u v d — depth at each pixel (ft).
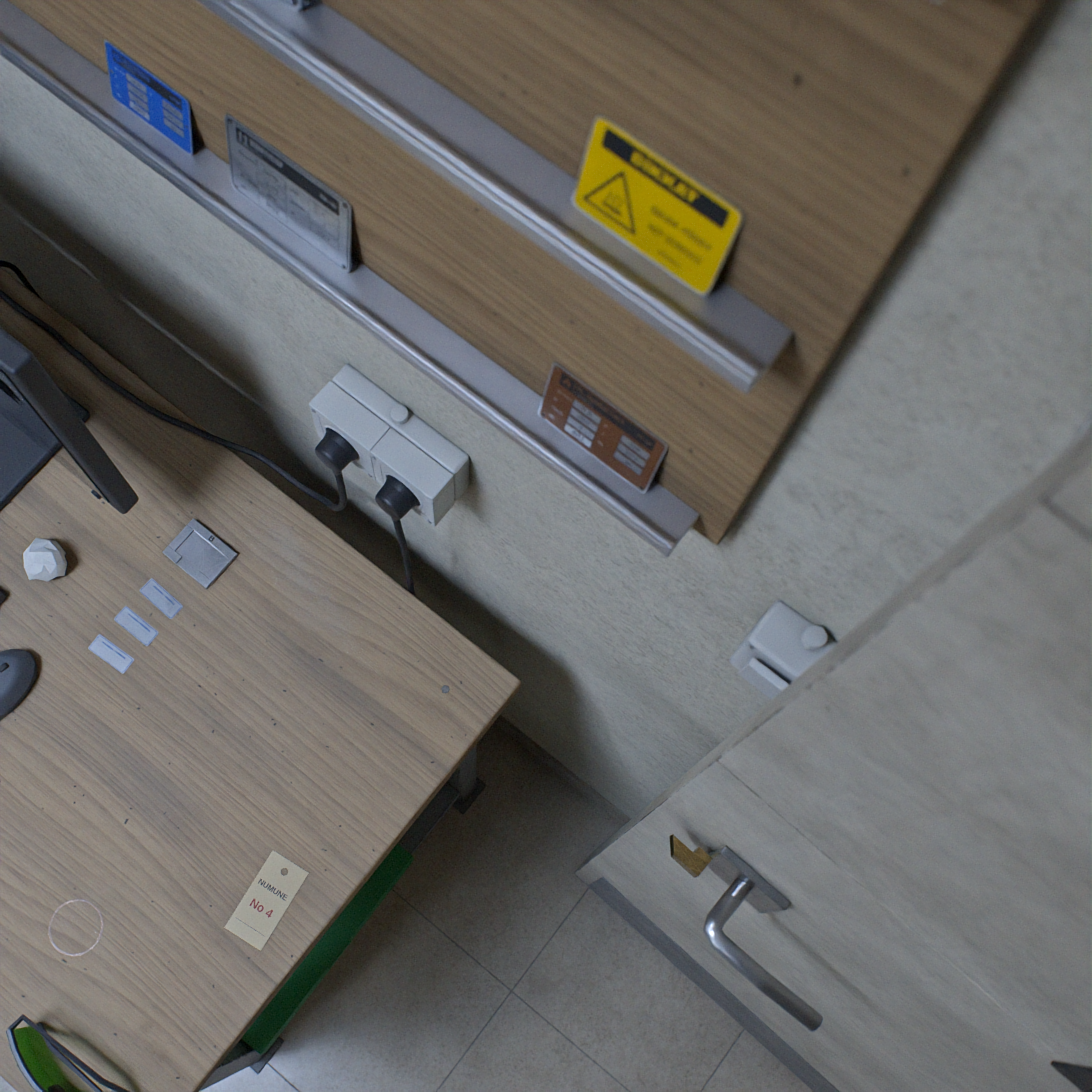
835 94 1.423
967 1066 3.279
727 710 3.803
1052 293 1.512
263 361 4.219
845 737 2.041
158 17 2.486
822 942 3.404
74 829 4.204
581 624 4.147
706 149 1.658
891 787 2.065
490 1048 6.428
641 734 4.826
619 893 5.842
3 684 4.235
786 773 2.436
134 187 3.649
